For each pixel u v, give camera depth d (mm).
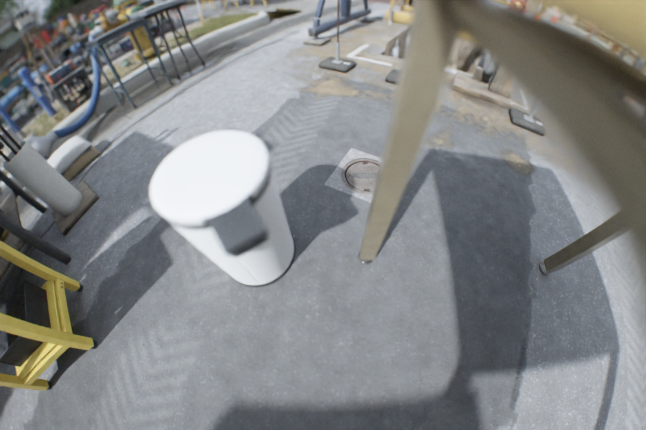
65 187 796
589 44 161
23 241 520
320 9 1817
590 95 51
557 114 76
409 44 227
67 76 1183
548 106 81
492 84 1406
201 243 439
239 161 421
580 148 66
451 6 160
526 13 153
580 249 550
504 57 108
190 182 391
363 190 945
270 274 669
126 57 2077
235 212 372
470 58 3334
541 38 70
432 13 180
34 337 345
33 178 621
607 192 55
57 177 748
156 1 3128
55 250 661
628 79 164
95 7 5024
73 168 1020
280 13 3069
